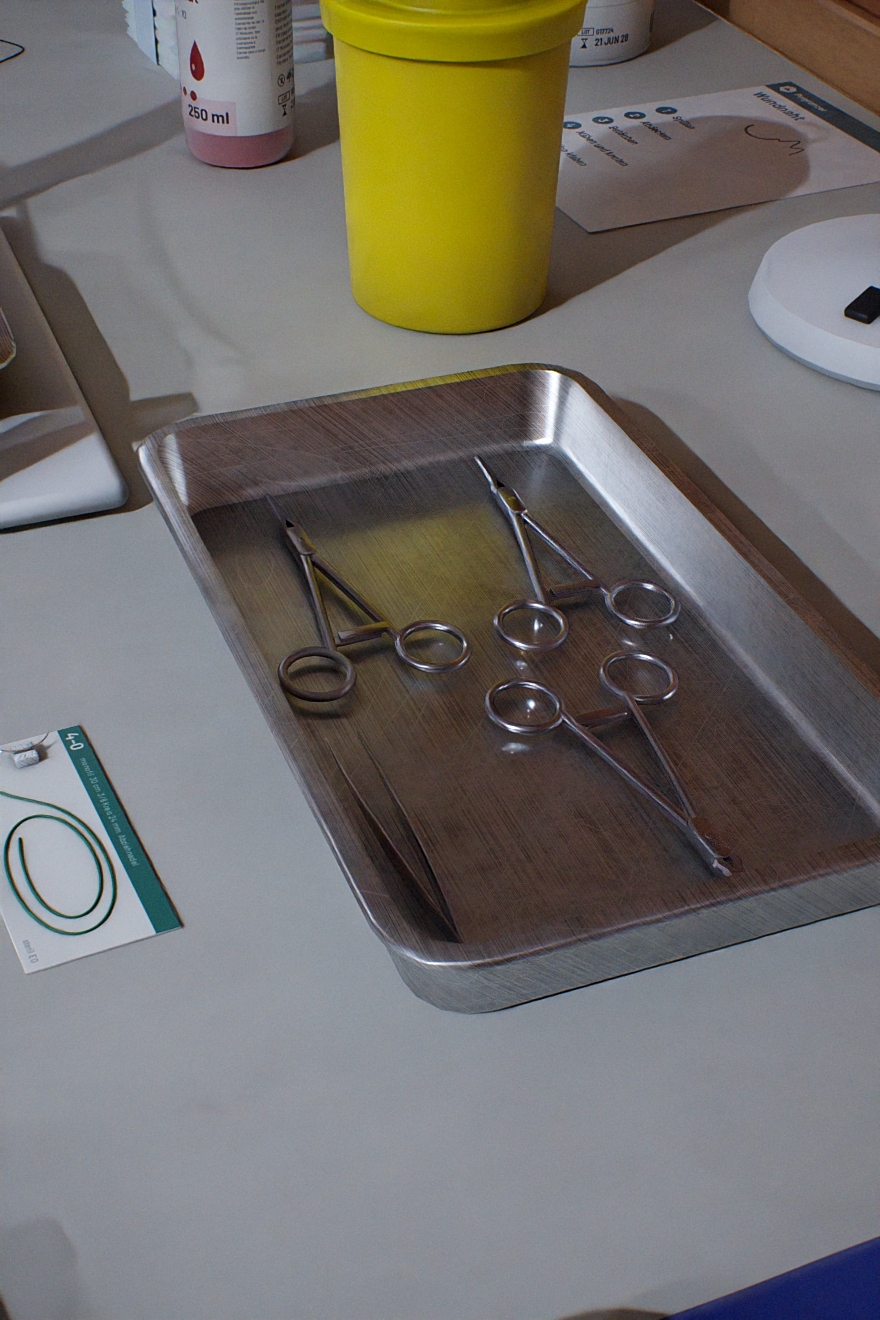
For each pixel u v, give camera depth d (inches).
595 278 34.44
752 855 21.63
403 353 31.91
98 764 22.83
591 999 19.82
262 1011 19.64
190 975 20.04
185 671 24.47
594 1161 18.10
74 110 41.21
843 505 28.03
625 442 27.17
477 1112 18.57
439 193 30.76
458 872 21.34
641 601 25.83
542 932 18.84
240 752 23.12
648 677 24.41
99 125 40.49
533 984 19.47
